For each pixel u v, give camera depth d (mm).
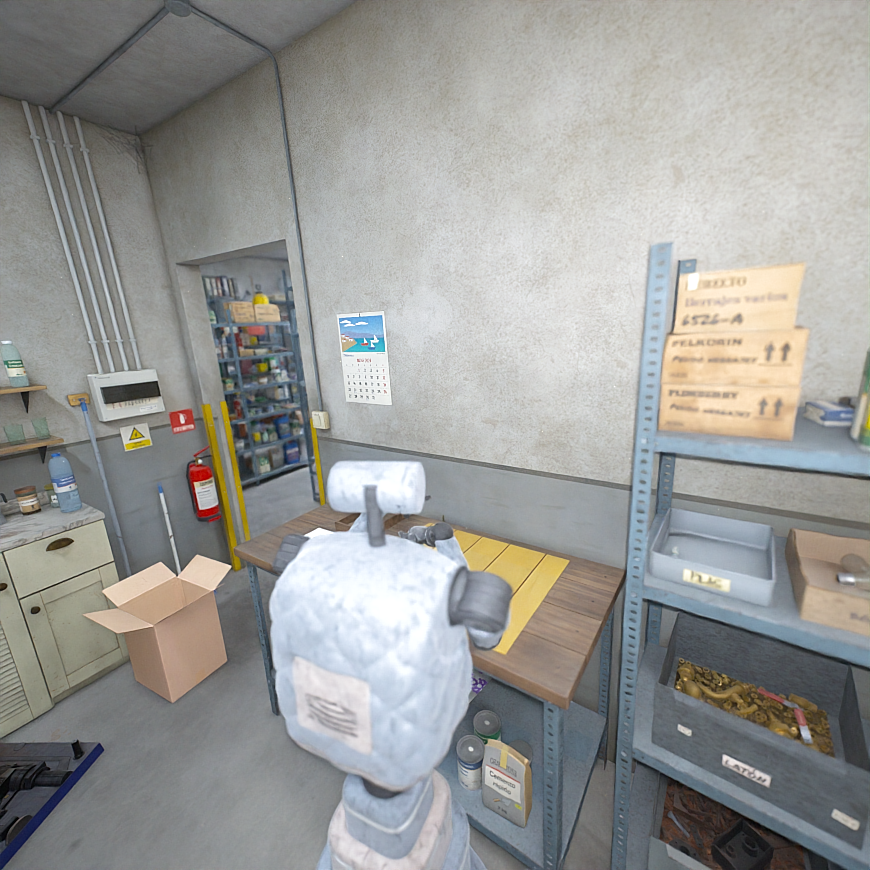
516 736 1676
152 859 1568
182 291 2803
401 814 1006
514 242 1497
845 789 965
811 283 1104
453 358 1751
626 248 1311
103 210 2521
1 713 2063
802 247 1098
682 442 946
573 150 1330
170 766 1881
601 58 1239
